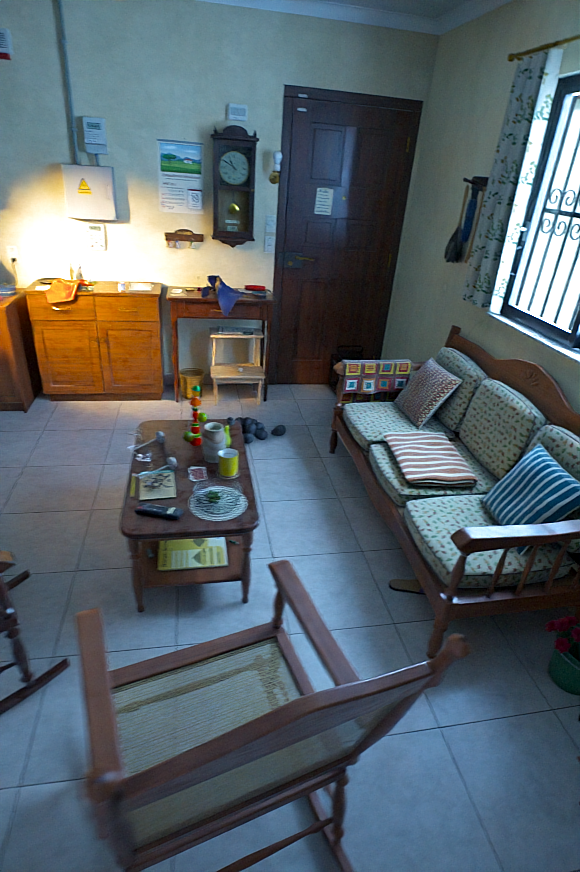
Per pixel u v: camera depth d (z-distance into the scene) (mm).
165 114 3135
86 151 3108
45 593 2062
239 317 3528
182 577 2005
